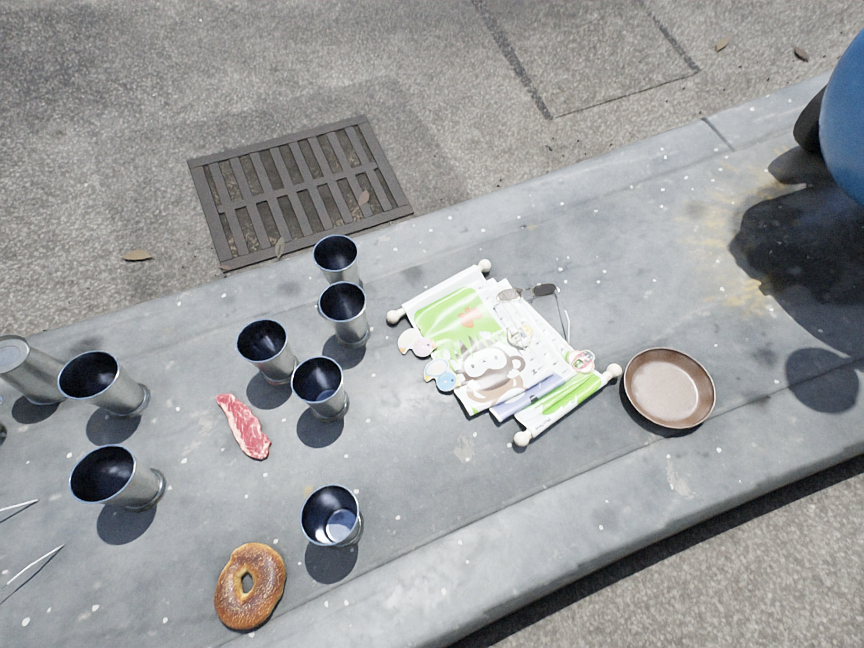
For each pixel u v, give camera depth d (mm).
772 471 918
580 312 1053
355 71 1587
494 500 889
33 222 1325
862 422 959
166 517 879
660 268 1101
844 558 1003
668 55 1612
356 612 818
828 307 1060
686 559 994
